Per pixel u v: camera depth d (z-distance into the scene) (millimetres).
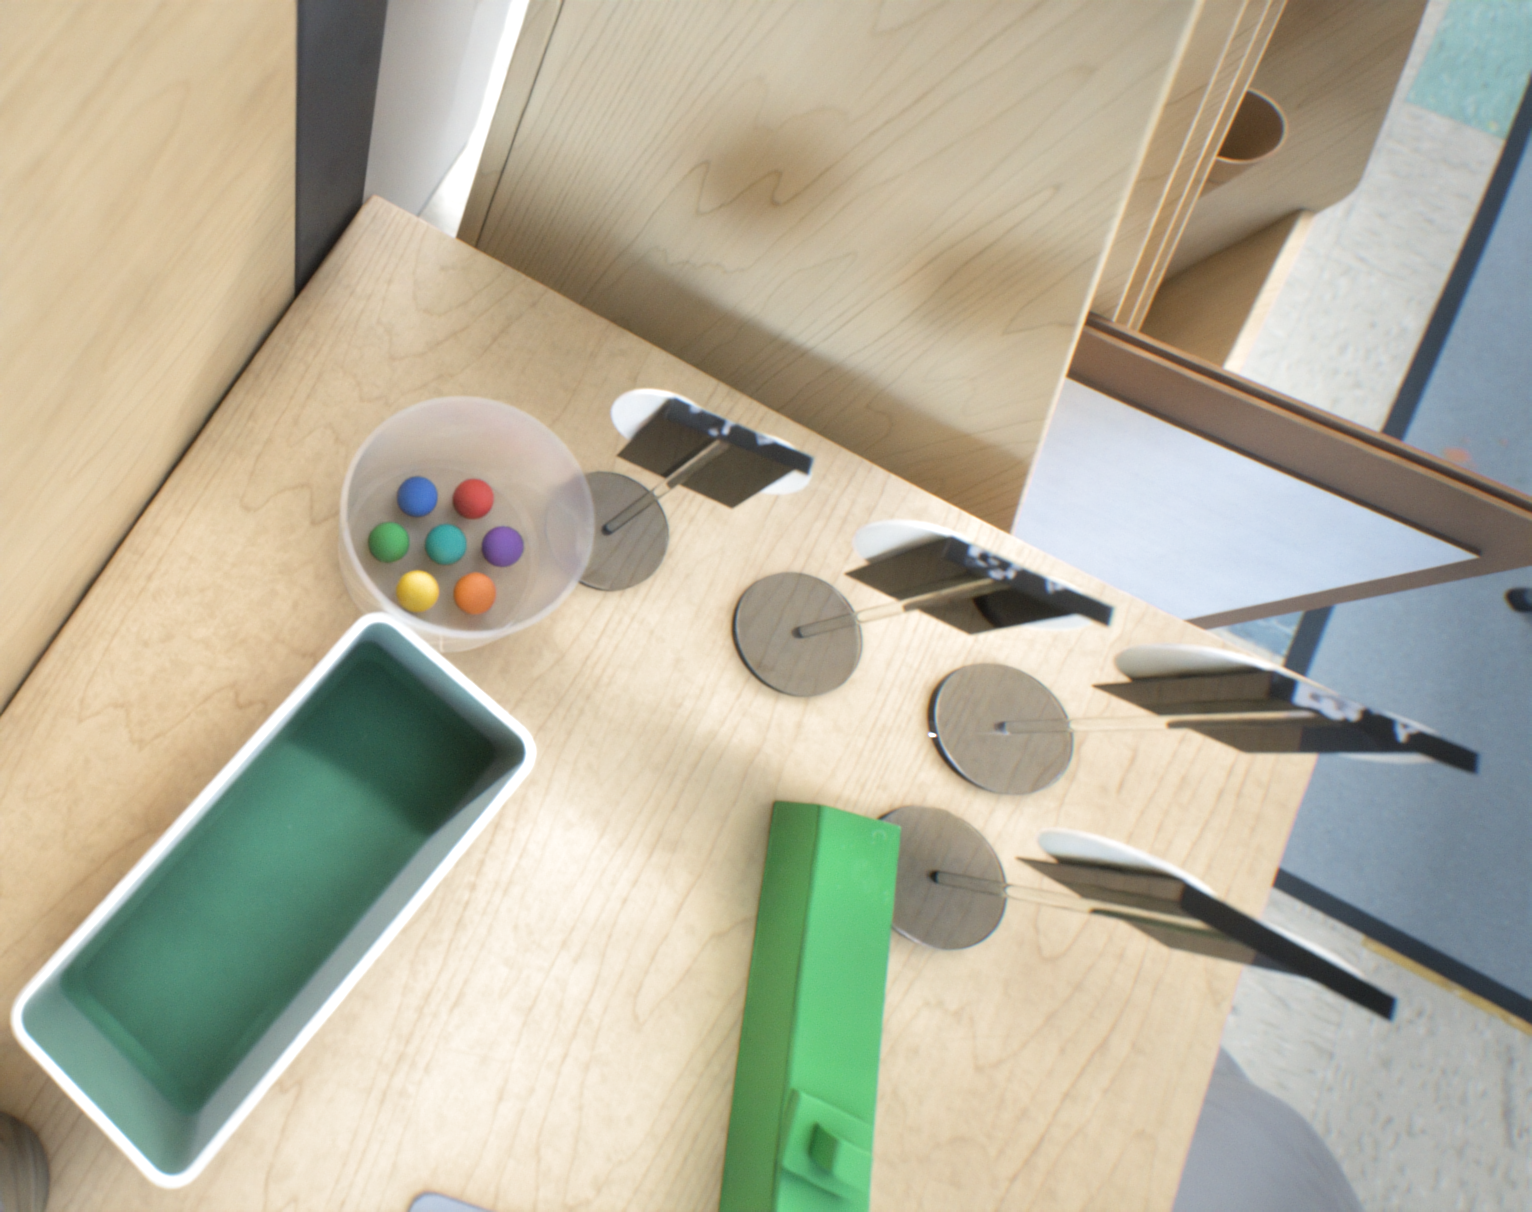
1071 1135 260
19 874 273
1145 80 207
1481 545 374
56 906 270
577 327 322
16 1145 240
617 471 308
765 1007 255
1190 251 724
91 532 274
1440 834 987
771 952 259
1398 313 1141
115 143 167
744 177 281
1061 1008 268
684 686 290
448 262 328
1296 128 628
